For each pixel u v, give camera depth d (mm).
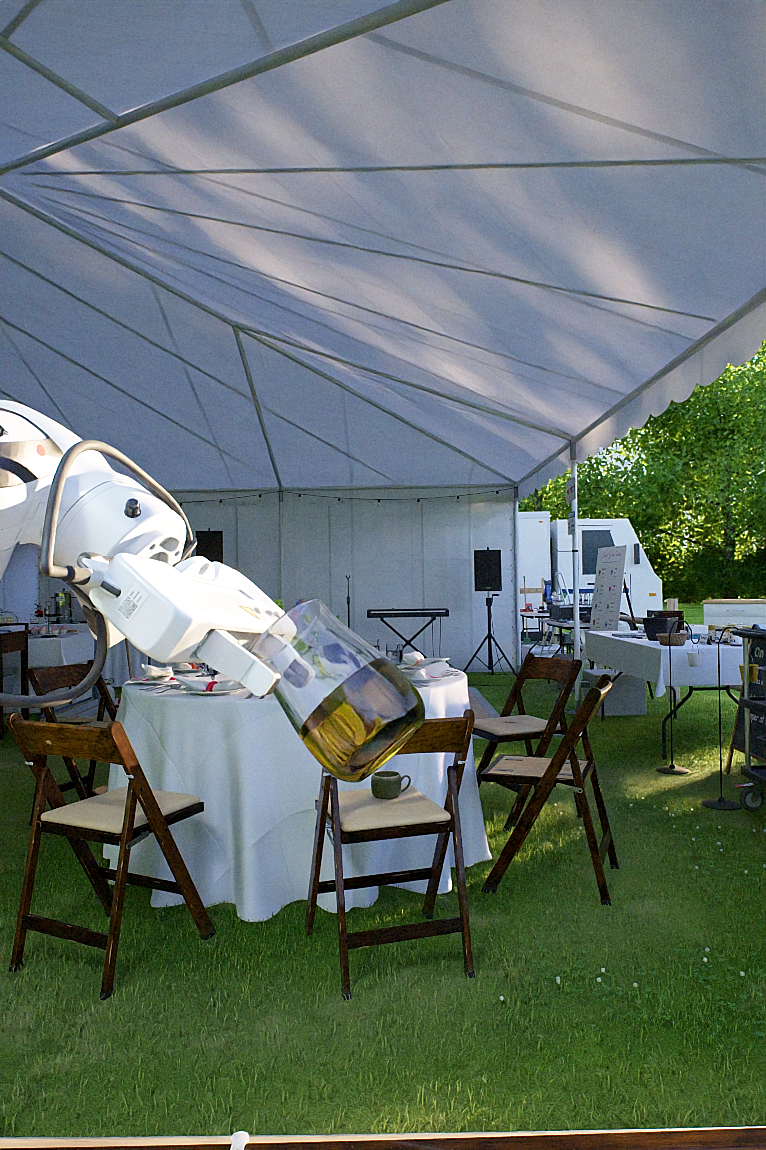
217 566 592
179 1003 2152
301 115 3325
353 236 4379
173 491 9989
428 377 6663
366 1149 493
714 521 36704
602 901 2783
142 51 2892
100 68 3081
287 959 2415
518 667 9950
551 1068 1847
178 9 2490
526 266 4030
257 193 4212
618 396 5514
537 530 12950
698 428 36300
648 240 3384
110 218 5402
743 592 35950
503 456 8727
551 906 2777
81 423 8508
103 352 7359
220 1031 2025
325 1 2478
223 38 2791
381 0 2500
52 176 5000
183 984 2269
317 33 2803
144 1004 2162
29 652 6530
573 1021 2034
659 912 2683
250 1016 2094
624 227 3345
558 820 3788
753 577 35009
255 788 2736
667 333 4246
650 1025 2019
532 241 3736
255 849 2707
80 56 2920
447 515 10047
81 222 5733
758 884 2910
